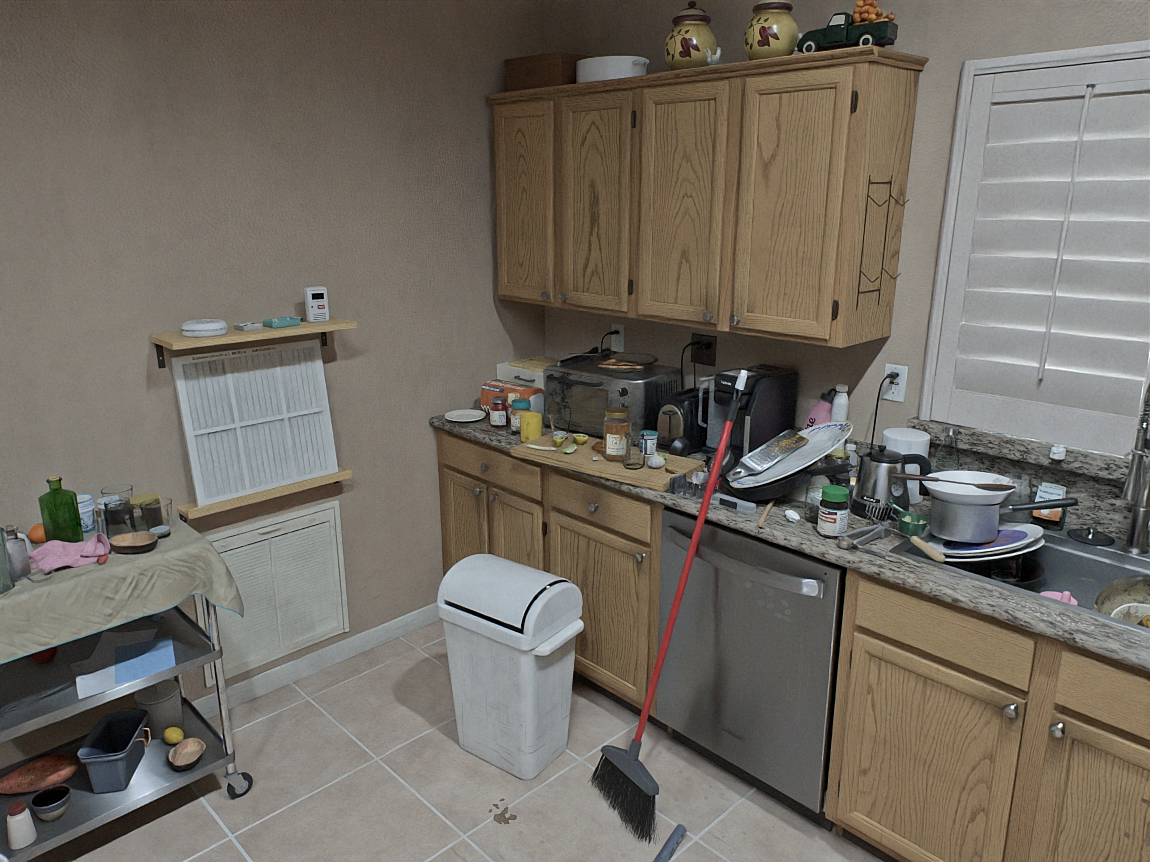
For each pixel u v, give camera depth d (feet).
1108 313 7.052
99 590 7.128
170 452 8.901
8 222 7.550
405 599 11.477
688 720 8.731
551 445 9.632
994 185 7.474
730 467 8.633
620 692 9.446
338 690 10.286
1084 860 6.145
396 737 9.411
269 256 9.224
